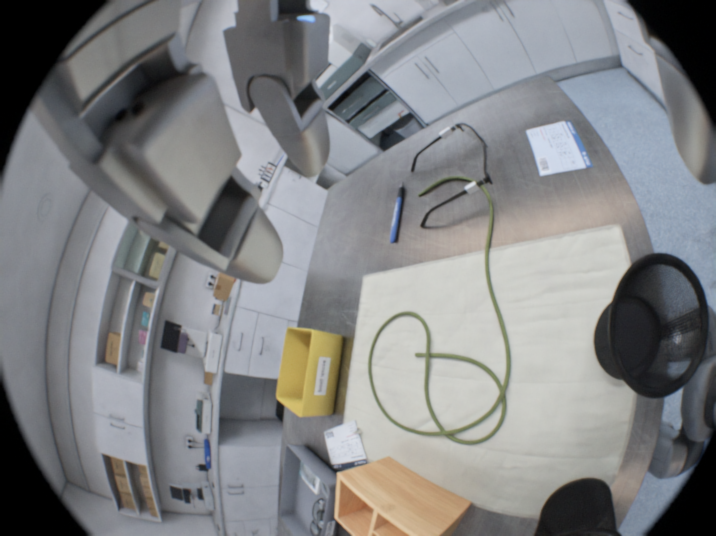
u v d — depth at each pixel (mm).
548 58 709
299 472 372
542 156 221
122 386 885
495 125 293
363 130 1890
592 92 645
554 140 207
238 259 57
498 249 249
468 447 193
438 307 292
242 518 985
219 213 55
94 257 990
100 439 546
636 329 102
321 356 375
